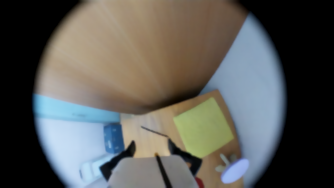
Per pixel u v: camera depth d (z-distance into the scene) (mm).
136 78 133
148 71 124
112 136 993
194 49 90
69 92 76
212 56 107
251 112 76
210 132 152
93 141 819
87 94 114
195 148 151
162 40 70
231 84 129
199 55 104
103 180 473
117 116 1348
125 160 60
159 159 66
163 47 82
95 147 797
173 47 84
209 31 55
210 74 184
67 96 80
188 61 119
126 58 82
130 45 66
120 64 88
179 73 153
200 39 71
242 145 96
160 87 198
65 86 59
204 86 282
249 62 55
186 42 77
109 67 84
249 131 79
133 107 309
